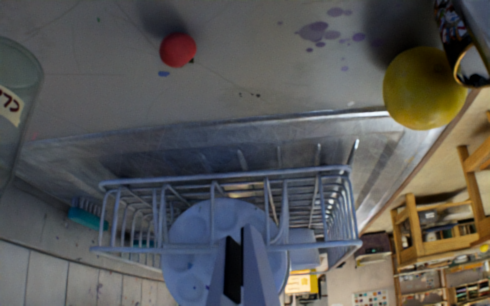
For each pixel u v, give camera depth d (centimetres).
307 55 22.1
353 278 559.1
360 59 22.4
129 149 34.1
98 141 31.9
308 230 62.6
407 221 364.7
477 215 209.3
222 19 19.1
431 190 342.3
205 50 21.5
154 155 37.0
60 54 20.7
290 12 18.6
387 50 21.4
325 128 30.9
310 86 25.3
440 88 17.2
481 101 179.6
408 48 21.1
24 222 41.5
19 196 41.2
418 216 340.1
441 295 510.4
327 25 19.5
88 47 20.4
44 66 21.6
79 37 19.4
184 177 38.2
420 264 340.3
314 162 39.0
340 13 18.6
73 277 53.3
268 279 10.5
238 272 12.1
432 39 20.0
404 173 41.9
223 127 30.1
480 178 316.1
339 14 18.6
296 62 22.8
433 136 32.3
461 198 385.1
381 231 540.6
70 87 24.2
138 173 41.8
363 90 25.8
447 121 18.9
